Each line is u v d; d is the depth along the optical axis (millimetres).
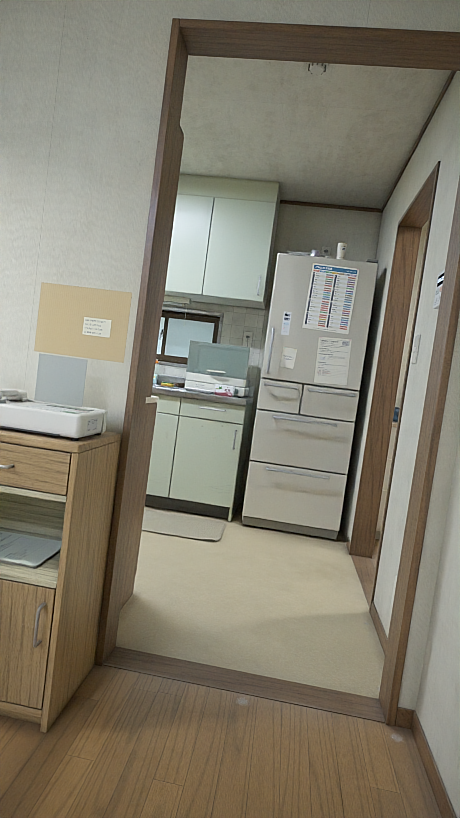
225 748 1370
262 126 2894
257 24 1518
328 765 1358
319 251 3986
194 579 2470
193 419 3522
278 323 3369
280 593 2439
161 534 3080
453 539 1433
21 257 1648
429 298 2085
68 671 1440
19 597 1331
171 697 1554
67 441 1325
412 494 1622
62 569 1314
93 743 1326
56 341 1645
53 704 1363
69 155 1615
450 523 1475
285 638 2011
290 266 3344
